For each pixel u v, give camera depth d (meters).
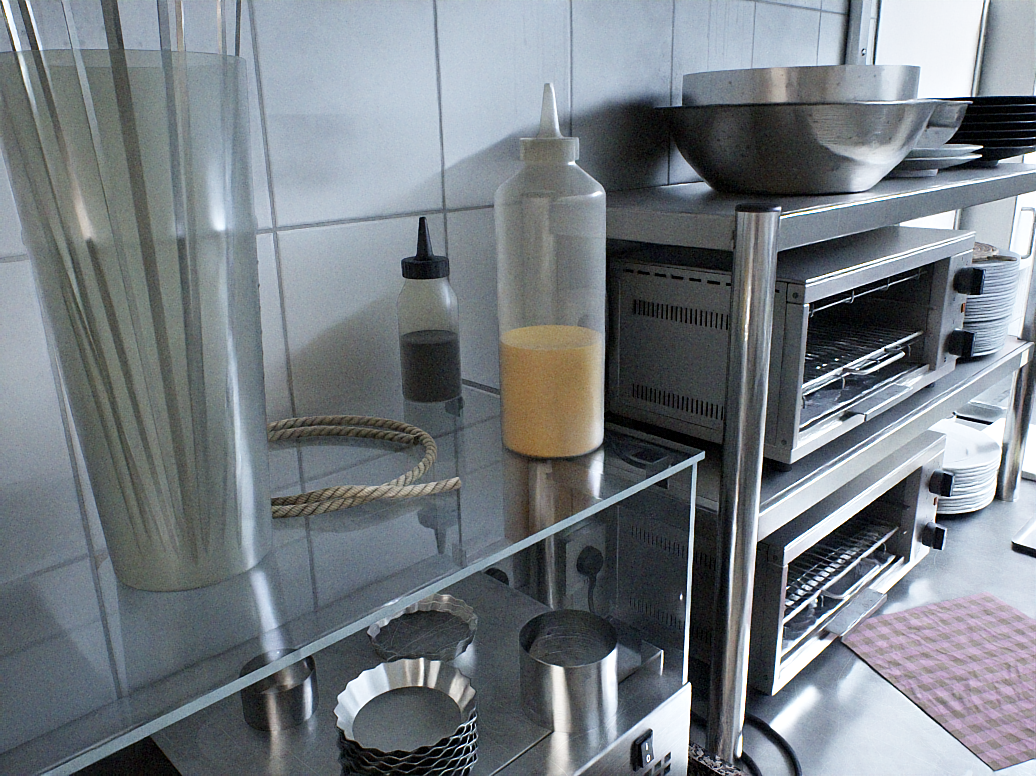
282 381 0.797
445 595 0.813
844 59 1.435
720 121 0.922
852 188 0.957
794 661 1.068
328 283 0.811
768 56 1.268
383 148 0.823
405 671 0.642
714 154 0.957
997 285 1.348
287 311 0.786
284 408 0.805
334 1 0.756
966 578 1.325
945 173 1.258
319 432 0.687
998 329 1.369
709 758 0.882
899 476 1.184
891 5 1.516
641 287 1.022
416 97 0.838
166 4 0.372
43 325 0.642
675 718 0.699
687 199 0.943
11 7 0.587
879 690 1.072
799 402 0.909
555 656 0.721
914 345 1.209
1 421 0.635
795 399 0.905
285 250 0.772
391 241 0.853
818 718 1.025
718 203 0.892
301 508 0.545
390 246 0.853
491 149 0.921
